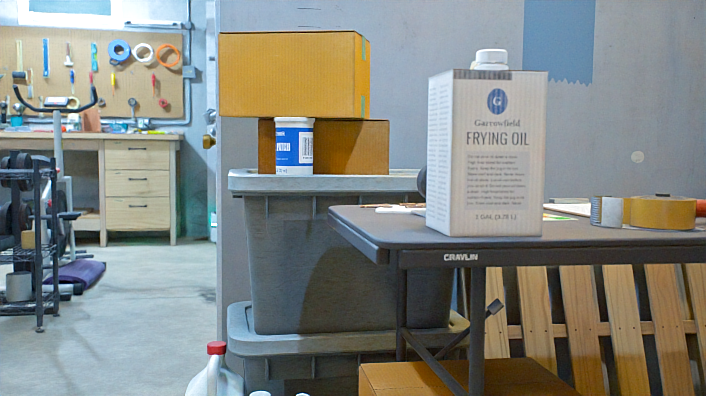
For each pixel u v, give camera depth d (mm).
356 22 2024
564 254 1069
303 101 1634
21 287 3175
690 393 2014
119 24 6074
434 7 2061
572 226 1234
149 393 2363
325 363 1674
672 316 2060
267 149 1739
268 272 1645
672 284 2085
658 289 2073
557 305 2204
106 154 5529
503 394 1364
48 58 5962
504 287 2168
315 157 1753
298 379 1669
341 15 2015
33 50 5937
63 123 6045
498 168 1073
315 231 1653
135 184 5585
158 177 5611
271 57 1639
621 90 2186
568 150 2170
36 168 3041
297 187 1603
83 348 2870
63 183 6082
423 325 1731
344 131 1756
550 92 2145
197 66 6202
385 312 1714
